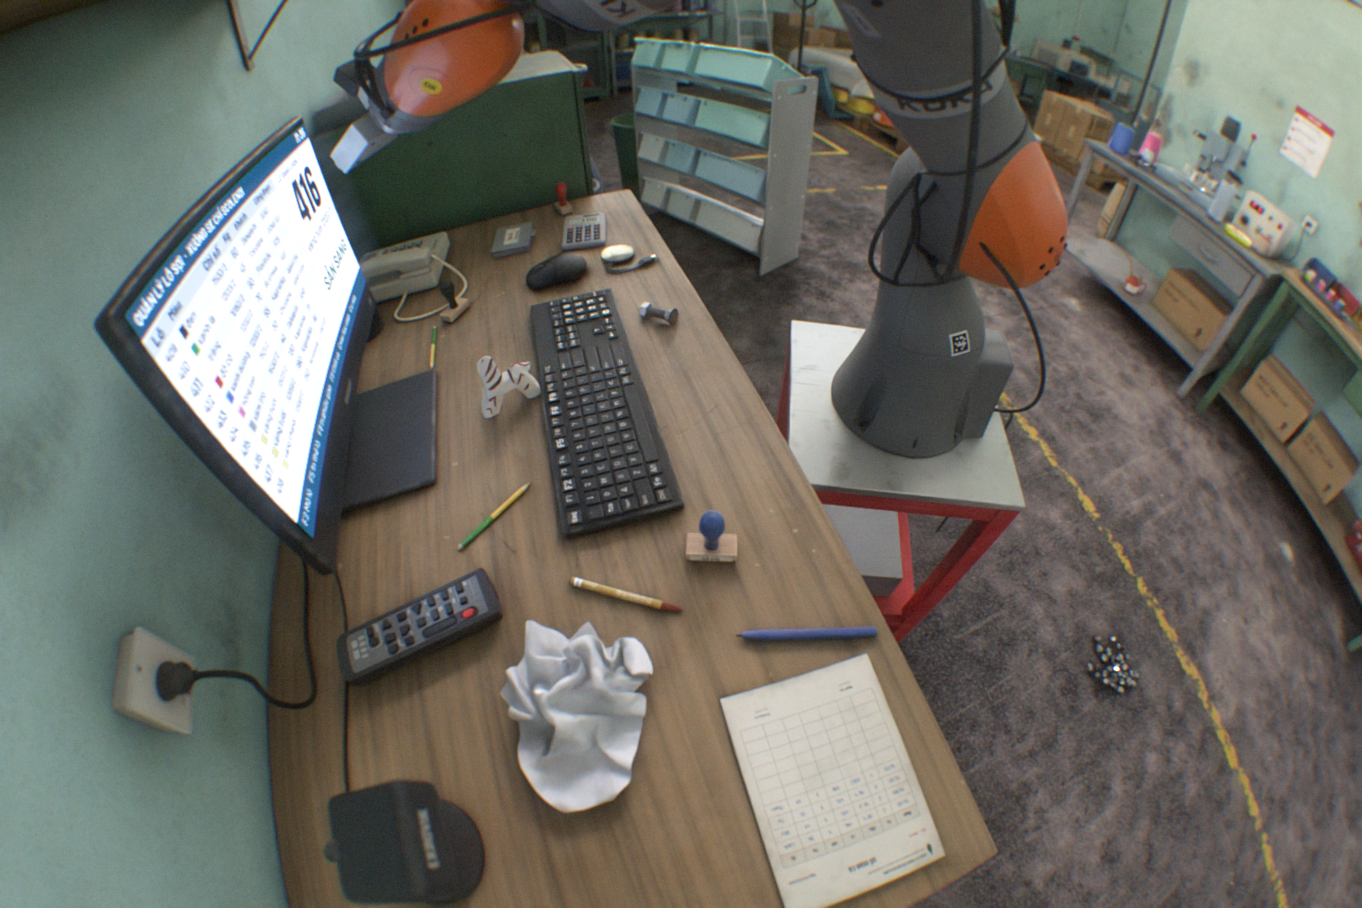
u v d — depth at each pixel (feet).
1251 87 3.525
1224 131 4.143
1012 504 2.301
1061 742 3.359
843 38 13.647
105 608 0.750
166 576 1.048
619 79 14.230
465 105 2.703
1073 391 5.868
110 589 0.788
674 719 1.438
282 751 1.262
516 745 1.372
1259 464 5.158
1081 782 3.124
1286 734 2.850
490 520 1.831
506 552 1.769
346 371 1.834
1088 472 5.053
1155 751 3.152
